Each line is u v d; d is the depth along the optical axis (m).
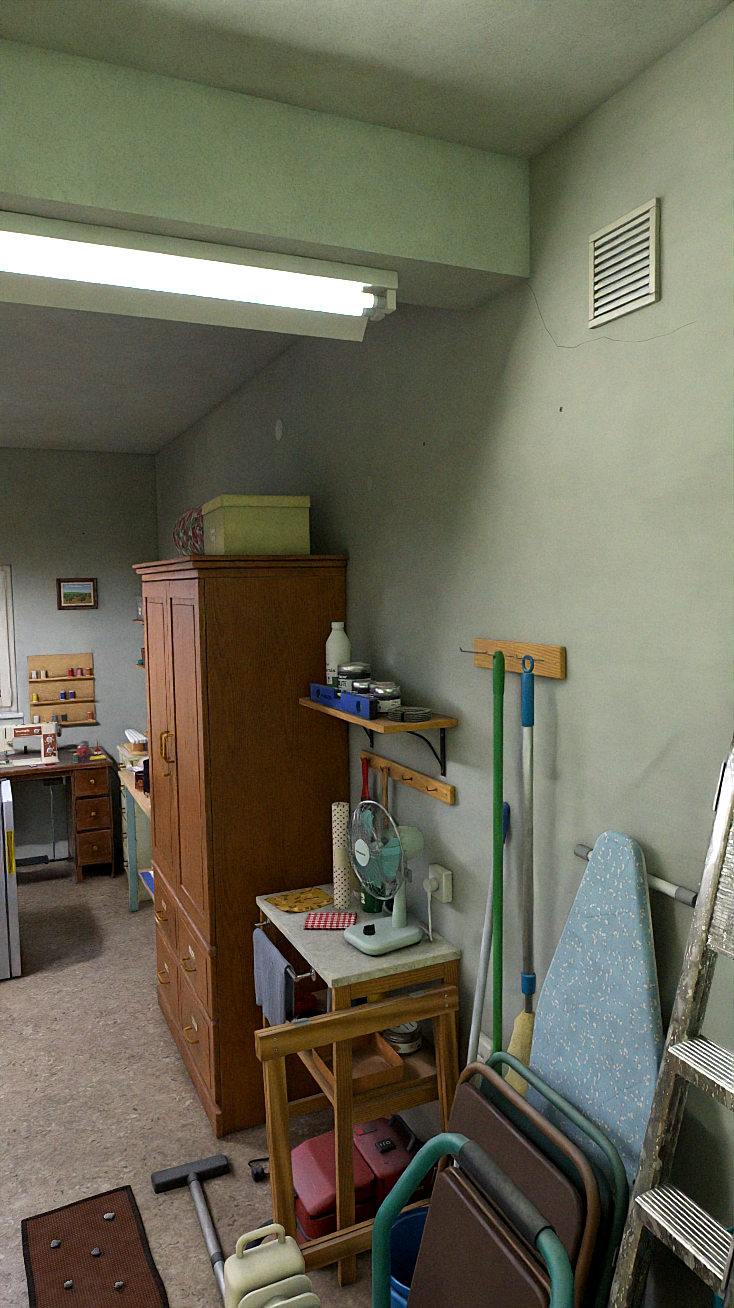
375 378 2.559
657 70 1.472
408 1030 2.376
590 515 1.693
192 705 2.783
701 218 1.401
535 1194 1.452
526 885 1.840
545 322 1.794
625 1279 1.263
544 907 1.898
